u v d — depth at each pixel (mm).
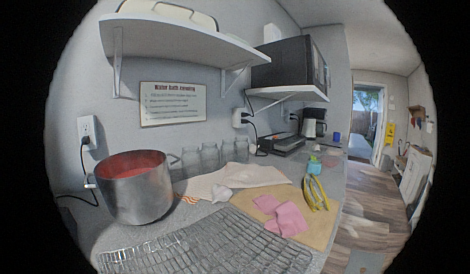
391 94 1706
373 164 2342
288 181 457
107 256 93
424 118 641
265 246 201
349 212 1172
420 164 569
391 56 1003
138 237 188
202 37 315
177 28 248
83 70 202
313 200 304
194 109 582
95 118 283
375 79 1957
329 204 316
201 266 162
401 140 1526
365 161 2665
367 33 890
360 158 2908
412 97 1095
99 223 165
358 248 633
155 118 461
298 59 554
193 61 513
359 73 2236
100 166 224
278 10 962
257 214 310
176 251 185
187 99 548
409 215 453
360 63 1891
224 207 322
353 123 7187
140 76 389
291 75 599
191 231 229
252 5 710
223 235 245
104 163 245
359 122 6857
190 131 594
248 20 716
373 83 2016
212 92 644
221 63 564
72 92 186
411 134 1248
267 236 241
